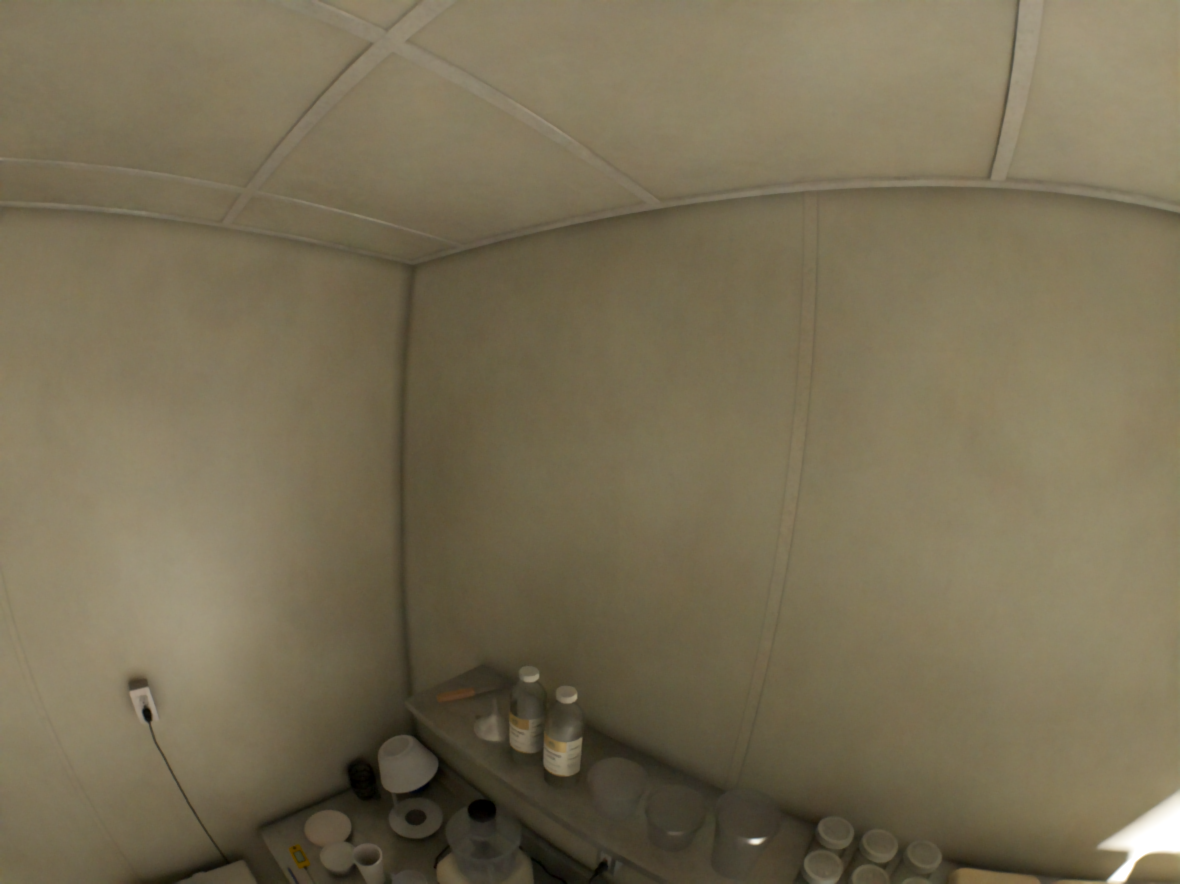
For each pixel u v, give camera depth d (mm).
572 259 997
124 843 621
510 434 1135
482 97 506
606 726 1007
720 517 827
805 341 720
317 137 573
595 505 992
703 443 841
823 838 588
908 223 604
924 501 622
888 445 653
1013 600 536
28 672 519
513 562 1154
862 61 359
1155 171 285
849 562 694
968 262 557
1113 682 415
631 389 925
